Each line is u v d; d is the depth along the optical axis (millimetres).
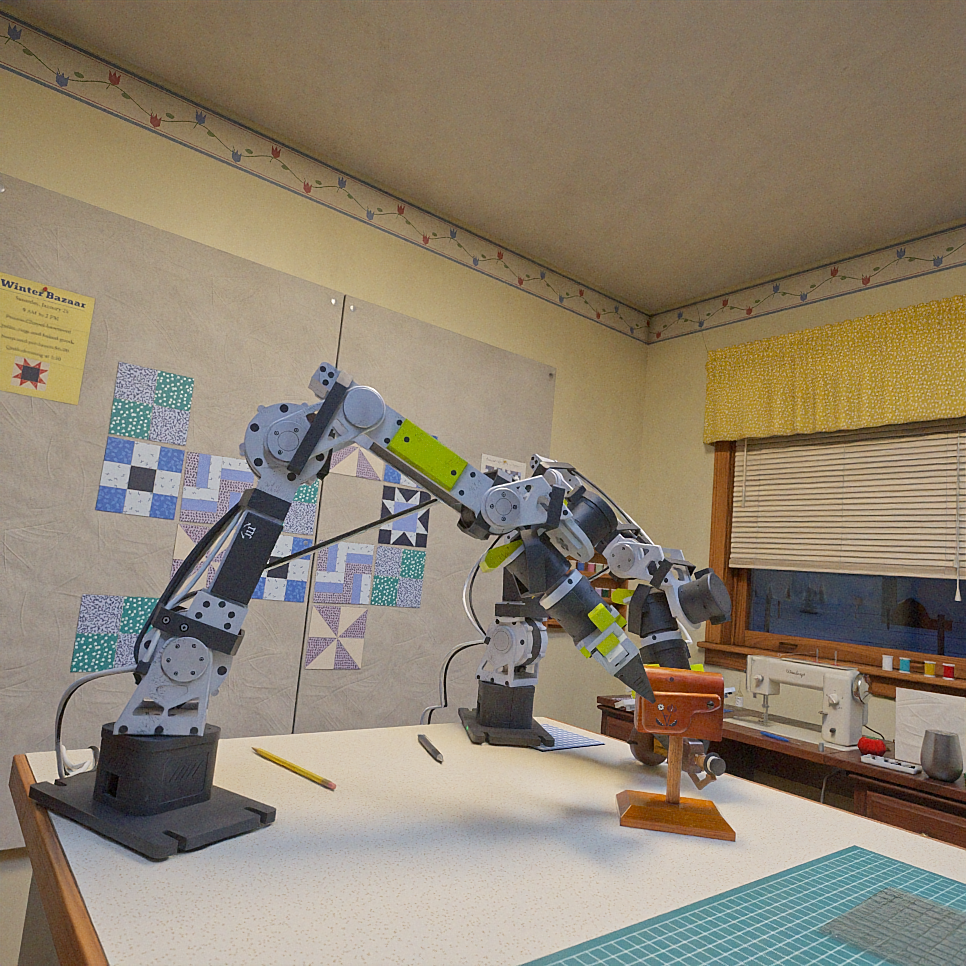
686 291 2999
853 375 2384
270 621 2026
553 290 2851
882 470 2333
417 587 2340
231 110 2054
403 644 2300
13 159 1715
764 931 534
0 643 1627
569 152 2105
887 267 2419
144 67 1903
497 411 2588
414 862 608
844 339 2409
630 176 2199
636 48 1676
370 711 2215
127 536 1802
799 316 2650
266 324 2053
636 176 2196
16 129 1721
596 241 2635
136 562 1812
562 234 2606
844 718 2000
